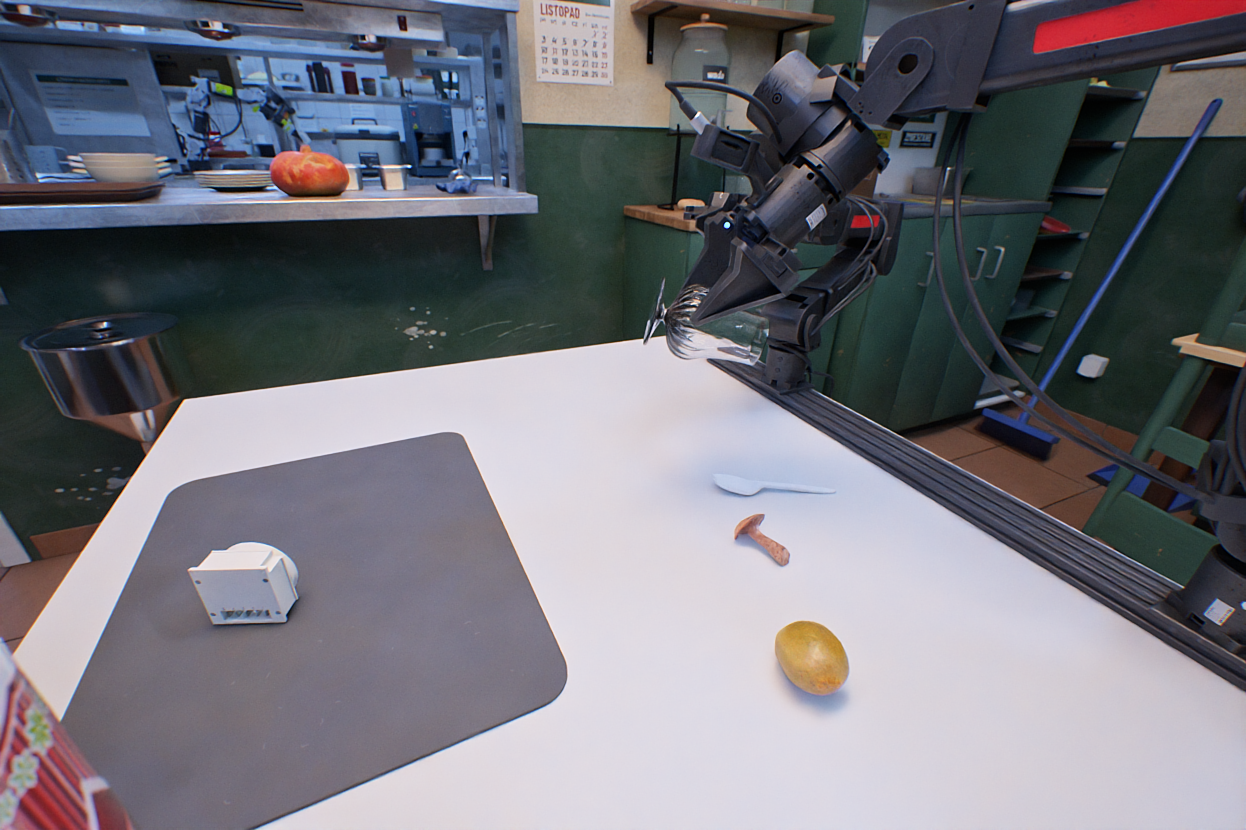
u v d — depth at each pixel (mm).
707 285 536
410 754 339
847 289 843
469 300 1680
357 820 309
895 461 639
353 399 821
